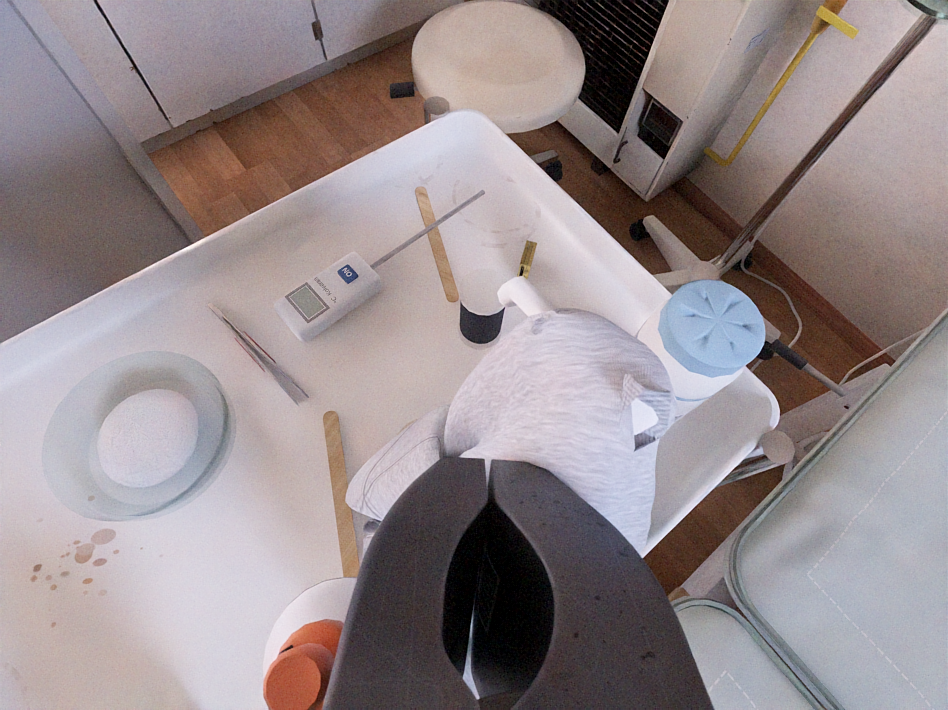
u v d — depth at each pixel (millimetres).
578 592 99
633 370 132
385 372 349
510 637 128
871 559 441
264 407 333
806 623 428
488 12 982
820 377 660
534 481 139
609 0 1137
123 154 806
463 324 341
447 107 411
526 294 148
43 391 327
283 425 329
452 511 120
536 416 148
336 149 1460
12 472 306
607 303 383
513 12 988
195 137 1442
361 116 1518
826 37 991
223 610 285
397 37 1640
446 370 352
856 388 639
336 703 76
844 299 1276
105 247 867
